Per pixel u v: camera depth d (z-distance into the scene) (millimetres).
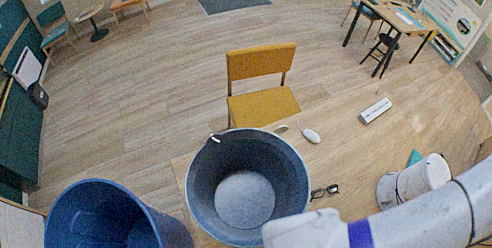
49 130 1675
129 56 2187
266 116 1213
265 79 1984
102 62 2162
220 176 719
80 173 1470
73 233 732
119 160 1549
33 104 1485
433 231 117
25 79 1581
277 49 1027
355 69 2121
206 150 566
